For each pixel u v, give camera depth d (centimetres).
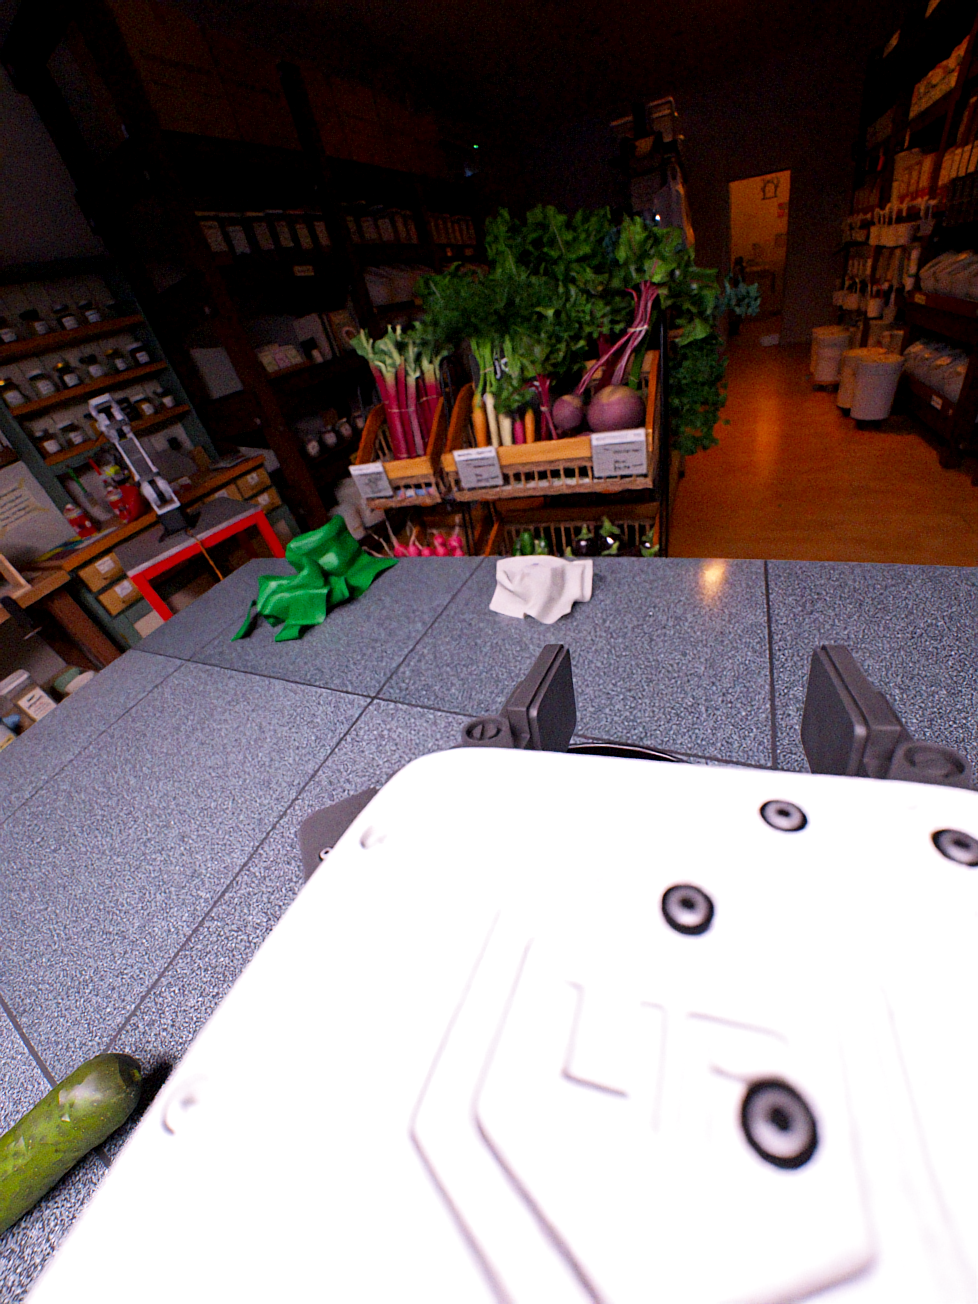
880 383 271.7
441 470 128.2
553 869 5.2
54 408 170.4
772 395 406.4
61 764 60.5
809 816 5.1
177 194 154.9
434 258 317.0
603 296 85.9
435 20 262.8
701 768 6.3
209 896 39.1
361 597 78.5
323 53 260.1
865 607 48.4
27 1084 28.3
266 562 104.7
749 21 336.3
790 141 451.6
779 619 50.3
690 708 43.7
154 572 130.1
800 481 255.8
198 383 218.2
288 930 5.2
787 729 39.2
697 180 510.0
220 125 165.7
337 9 229.9
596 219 123.3
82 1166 24.0
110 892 41.4
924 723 35.9
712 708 43.0
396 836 6.3
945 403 222.0
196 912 38.0
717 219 529.6
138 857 44.3
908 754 7.7
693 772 6.2
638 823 5.6
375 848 6.1
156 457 213.5
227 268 179.8
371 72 300.0
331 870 6.0
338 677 61.4
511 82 376.1
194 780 51.7
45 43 126.7
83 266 163.3
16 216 147.2
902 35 222.3
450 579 76.0
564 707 13.5
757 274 791.5
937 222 225.6
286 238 208.3
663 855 5.1
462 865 5.5
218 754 54.5
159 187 151.7
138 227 187.9
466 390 112.8
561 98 434.2
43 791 56.5
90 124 162.1
